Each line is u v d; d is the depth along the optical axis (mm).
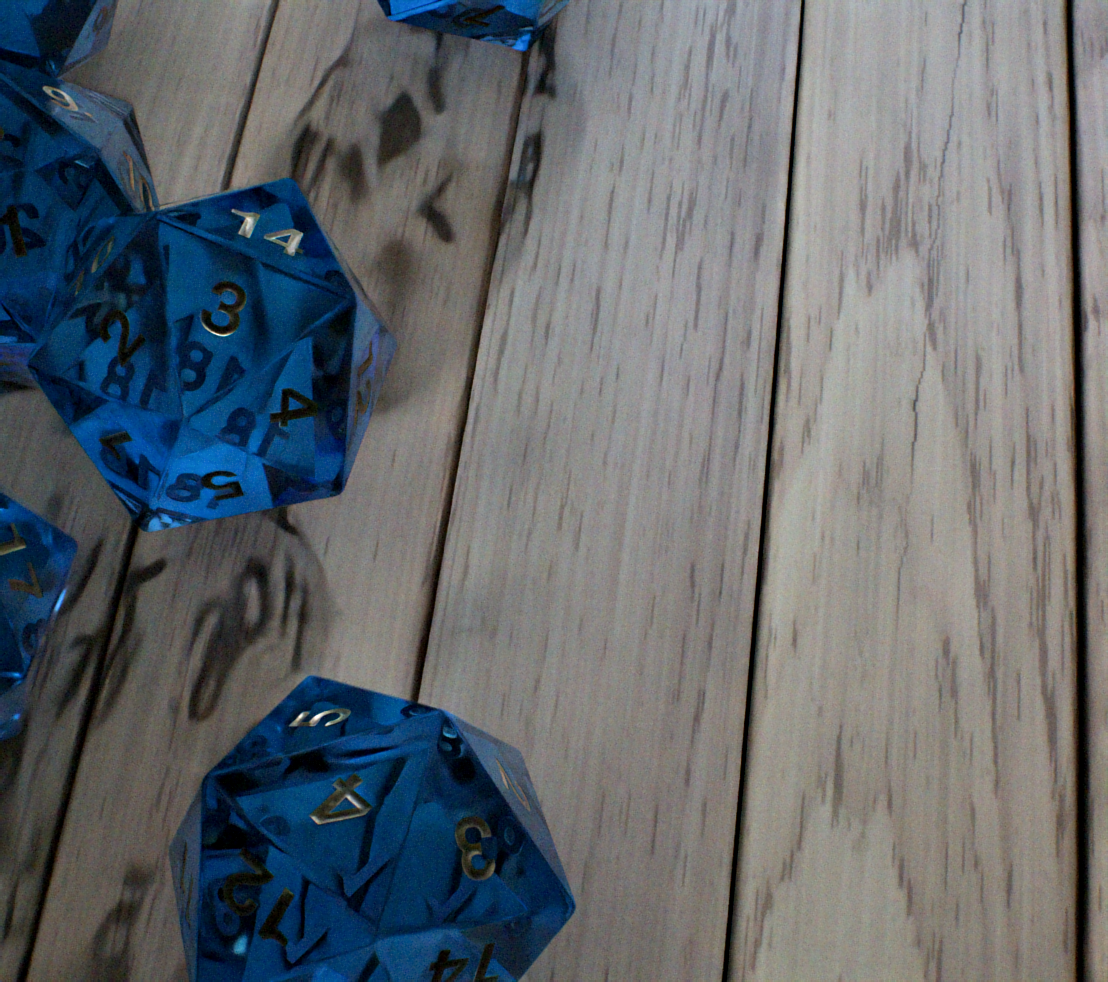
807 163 435
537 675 375
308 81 454
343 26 462
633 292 419
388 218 432
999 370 405
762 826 357
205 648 381
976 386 403
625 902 351
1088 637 374
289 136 446
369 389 374
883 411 401
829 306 415
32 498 400
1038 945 344
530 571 386
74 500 399
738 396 405
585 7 462
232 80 455
